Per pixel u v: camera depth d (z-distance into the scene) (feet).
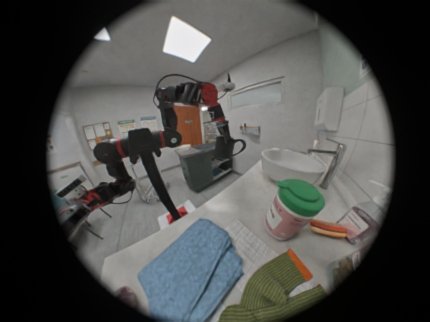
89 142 2.425
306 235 0.435
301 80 1.976
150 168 1.057
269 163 1.250
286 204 0.418
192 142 8.667
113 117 3.366
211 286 0.226
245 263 0.370
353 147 0.557
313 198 0.321
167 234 0.575
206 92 0.672
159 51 2.000
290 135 3.169
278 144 3.745
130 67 2.148
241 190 1.229
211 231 0.577
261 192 1.137
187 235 0.536
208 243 0.477
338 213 0.457
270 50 2.138
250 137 4.913
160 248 0.437
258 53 2.561
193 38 1.750
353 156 0.546
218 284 0.238
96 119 2.511
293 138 3.099
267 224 0.602
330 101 0.911
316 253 0.271
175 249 0.409
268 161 1.269
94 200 0.246
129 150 0.746
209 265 0.331
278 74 2.503
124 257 0.263
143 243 0.431
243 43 2.126
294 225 0.373
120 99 3.335
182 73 4.157
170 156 7.686
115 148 0.620
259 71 3.023
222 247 0.448
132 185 1.008
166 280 0.207
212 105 0.750
